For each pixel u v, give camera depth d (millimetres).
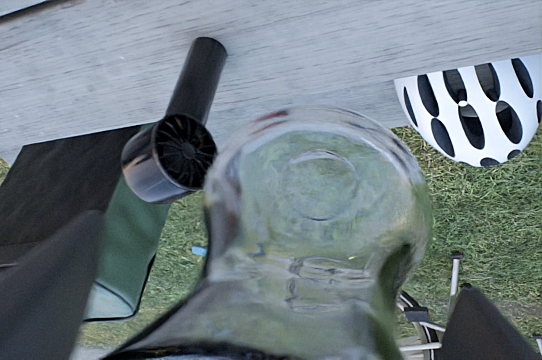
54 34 440
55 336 68
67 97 504
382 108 859
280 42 403
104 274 718
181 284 2687
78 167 842
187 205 2094
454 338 84
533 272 2013
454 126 686
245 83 445
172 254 2492
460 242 1956
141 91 478
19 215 840
